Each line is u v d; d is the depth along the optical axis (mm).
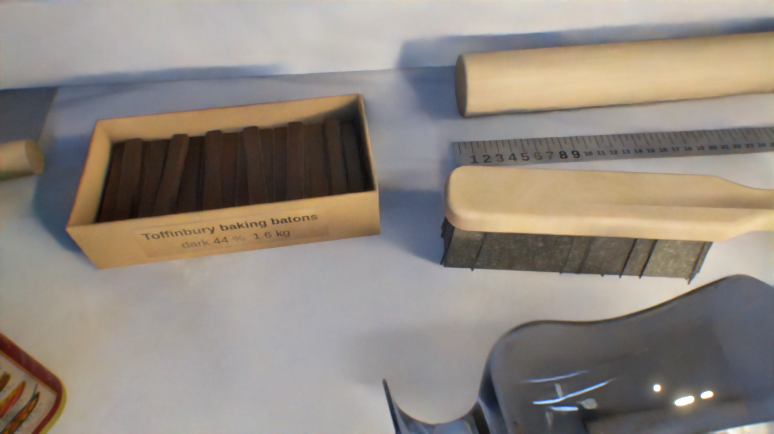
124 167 376
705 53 433
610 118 456
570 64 425
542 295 352
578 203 319
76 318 342
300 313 344
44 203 399
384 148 434
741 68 436
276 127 417
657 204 318
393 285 357
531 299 350
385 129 448
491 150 431
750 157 428
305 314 344
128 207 354
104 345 331
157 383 316
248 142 391
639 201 320
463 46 481
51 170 419
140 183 374
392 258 370
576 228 317
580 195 322
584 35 483
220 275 361
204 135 412
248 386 315
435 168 421
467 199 321
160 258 364
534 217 314
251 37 456
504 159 425
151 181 376
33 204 399
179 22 440
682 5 468
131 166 377
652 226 312
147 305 347
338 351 328
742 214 314
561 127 449
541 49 435
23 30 434
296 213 349
